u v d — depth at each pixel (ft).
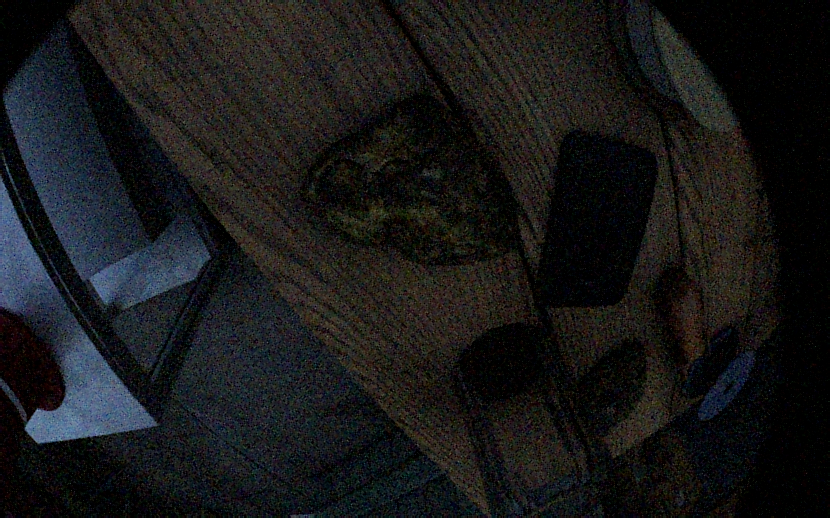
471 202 0.411
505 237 0.459
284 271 0.587
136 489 5.904
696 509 0.968
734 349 0.774
